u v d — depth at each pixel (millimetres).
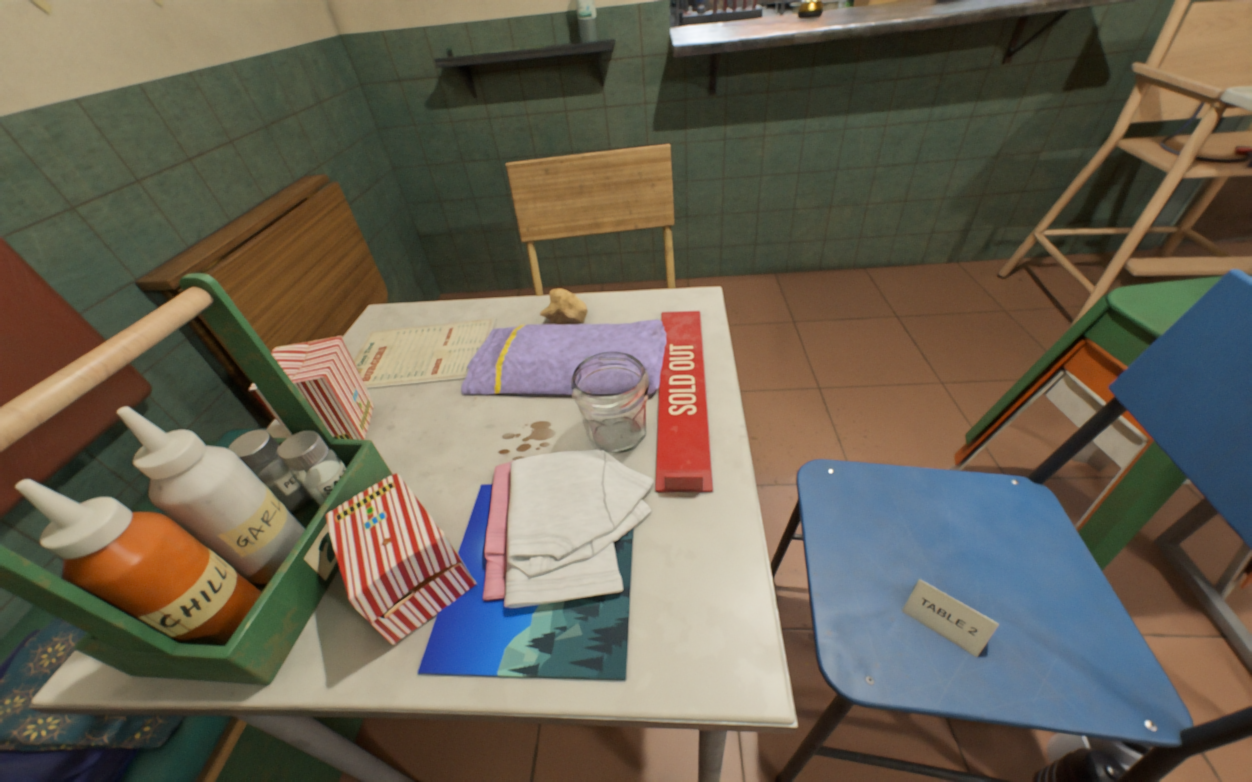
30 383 831
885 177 1991
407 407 663
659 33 1710
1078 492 1301
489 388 660
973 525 773
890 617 682
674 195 2075
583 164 1172
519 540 455
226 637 417
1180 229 1826
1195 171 1398
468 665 405
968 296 2011
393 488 464
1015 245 2156
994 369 1677
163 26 1138
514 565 444
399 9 1699
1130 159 1921
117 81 1037
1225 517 547
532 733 1005
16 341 817
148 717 654
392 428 634
